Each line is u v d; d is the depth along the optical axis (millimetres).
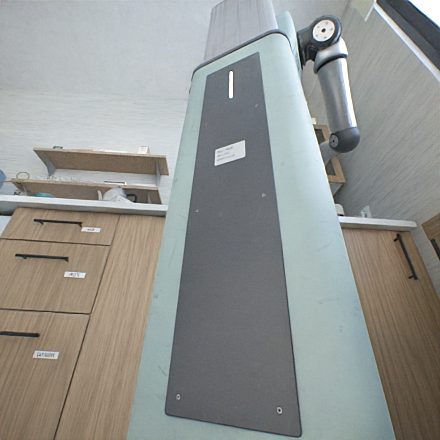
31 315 763
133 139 2044
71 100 2296
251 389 180
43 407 642
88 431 622
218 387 190
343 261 213
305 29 775
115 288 825
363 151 1413
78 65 2140
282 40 448
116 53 2043
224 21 657
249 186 284
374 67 1350
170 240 299
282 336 189
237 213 271
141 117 2209
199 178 331
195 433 183
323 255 212
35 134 2016
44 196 1026
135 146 1999
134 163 1740
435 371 743
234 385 186
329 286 197
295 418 160
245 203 274
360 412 152
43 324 751
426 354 768
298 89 362
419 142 1019
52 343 725
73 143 1981
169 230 310
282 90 355
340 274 204
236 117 366
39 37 1951
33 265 850
